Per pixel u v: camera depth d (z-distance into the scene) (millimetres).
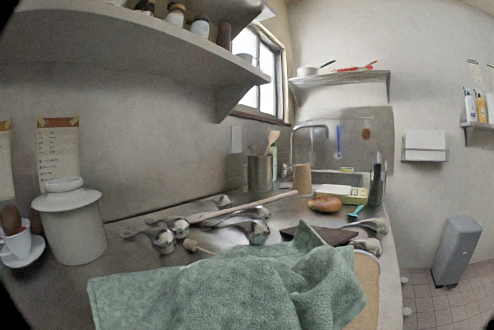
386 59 935
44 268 81
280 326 76
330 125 1238
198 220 390
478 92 445
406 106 905
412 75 840
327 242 238
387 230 257
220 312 95
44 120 180
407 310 137
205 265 146
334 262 108
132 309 115
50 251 128
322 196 559
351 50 1076
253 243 302
